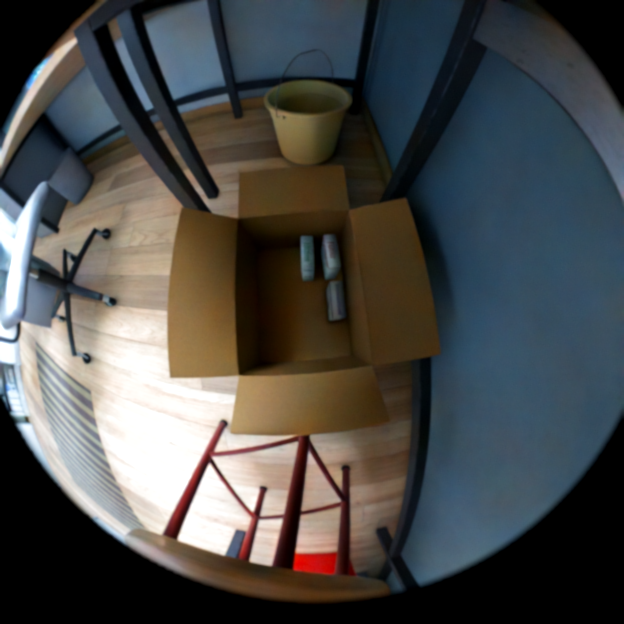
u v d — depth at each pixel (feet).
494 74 0.513
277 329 1.824
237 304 1.311
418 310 1.167
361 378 1.089
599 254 0.236
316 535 0.927
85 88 1.046
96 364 1.481
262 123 2.794
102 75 0.302
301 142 2.030
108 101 0.464
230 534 0.796
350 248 1.597
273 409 0.924
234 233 1.407
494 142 0.736
